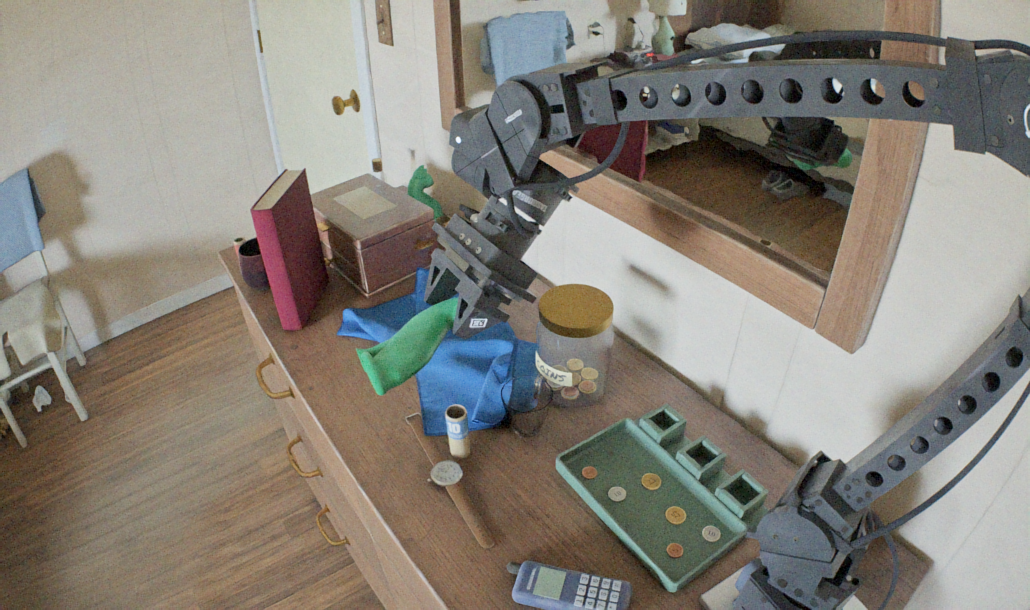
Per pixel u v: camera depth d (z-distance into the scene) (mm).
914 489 593
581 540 662
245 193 2425
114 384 2056
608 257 923
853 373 629
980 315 467
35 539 1406
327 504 1347
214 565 1475
